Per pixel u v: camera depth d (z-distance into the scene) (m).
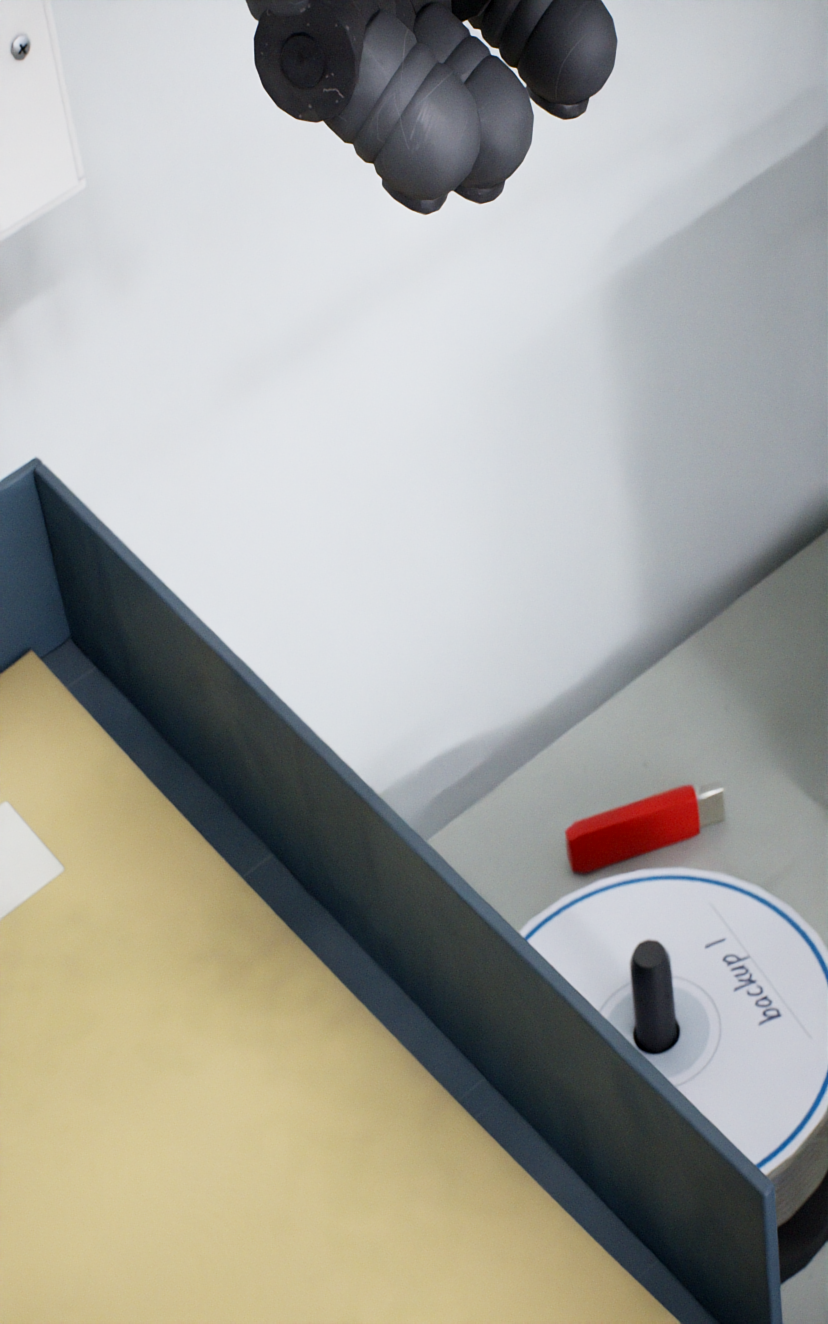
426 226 0.889
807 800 0.953
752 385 1.020
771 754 0.970
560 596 0.997
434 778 0.992
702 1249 0.595
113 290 0.821
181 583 0.881
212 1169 0.650
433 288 0.902
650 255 0.960
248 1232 0.636
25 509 0.764
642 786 0.970
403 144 0.341
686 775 0.970
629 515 1.004
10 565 0.768
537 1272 0.615
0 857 0.730
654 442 0.998
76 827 0.733
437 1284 0.618
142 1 0.788
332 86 0.341
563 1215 0.625
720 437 1.020
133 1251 0.637
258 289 0.856
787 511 1.061
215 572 0.889
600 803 0.967
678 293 0.976
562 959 0.871
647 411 0.989
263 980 0.688
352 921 0.693
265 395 0.874
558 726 1.024
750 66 0.956
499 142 0.357
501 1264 0.619
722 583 1.053
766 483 1.047
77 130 0.791
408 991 0.680
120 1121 0.664
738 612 1.022
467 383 0.928
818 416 1.052
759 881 0.931
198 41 0.805
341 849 0.679
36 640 0.784
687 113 0.945
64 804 0.739
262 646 0.914
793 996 0.846
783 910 0.870
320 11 0.337
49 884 0.721
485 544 0.963
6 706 0.767
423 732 0.979
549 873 0.949
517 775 0.983
